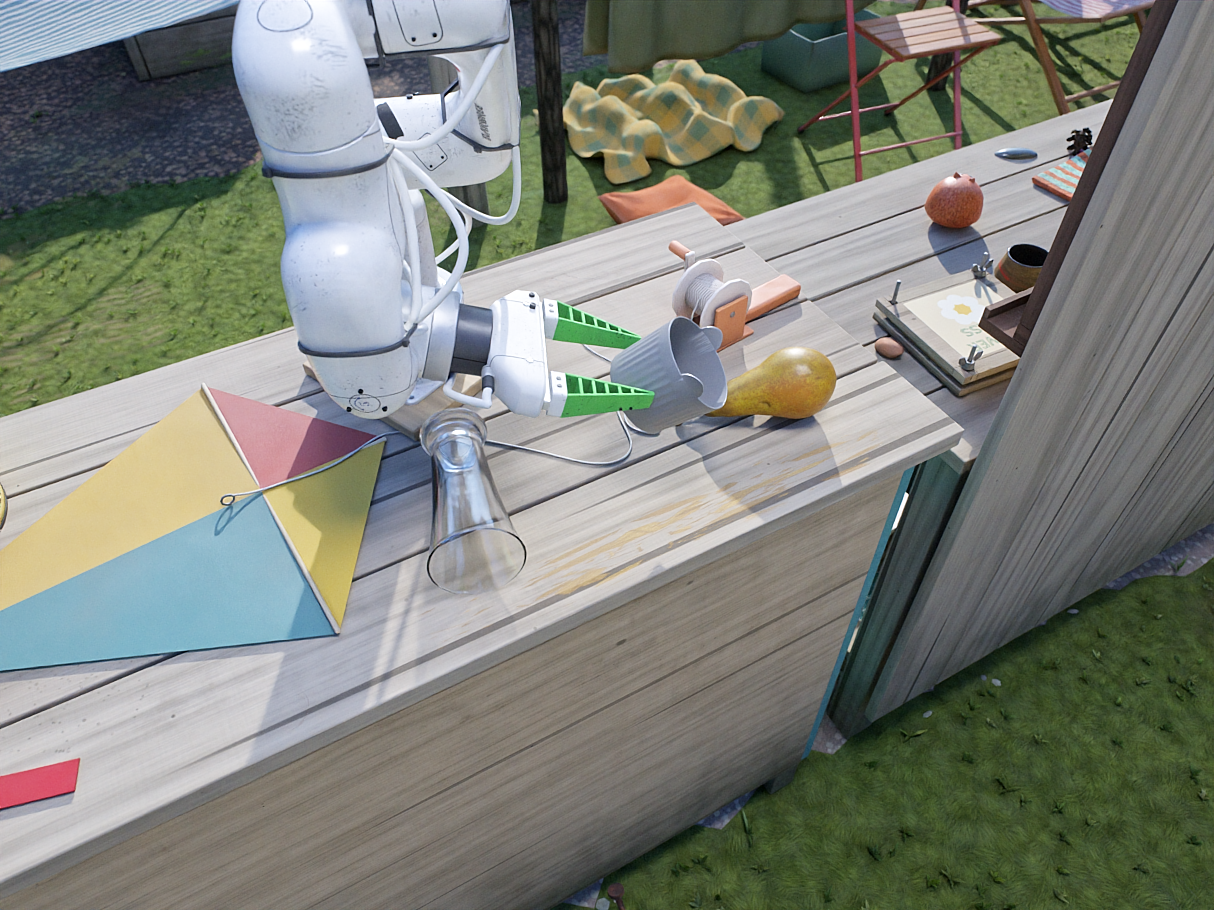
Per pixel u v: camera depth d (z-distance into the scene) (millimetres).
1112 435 1115
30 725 681
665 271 1089
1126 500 1338
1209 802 1513
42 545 796
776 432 892
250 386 950
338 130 537
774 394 858
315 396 938
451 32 583
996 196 1427
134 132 3280
